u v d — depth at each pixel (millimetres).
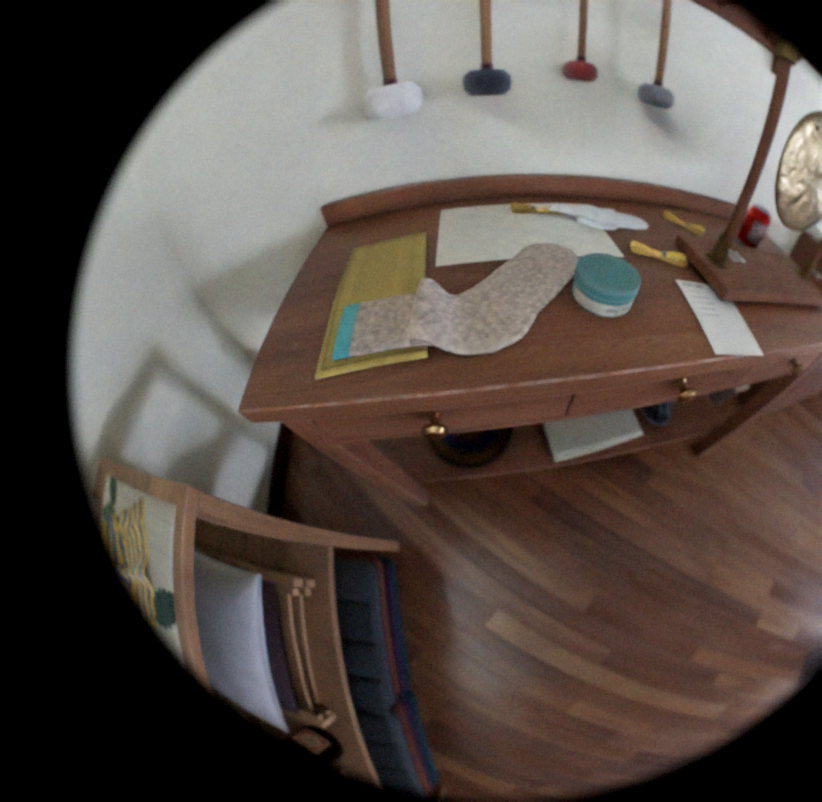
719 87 302
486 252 416
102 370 188
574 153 495
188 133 200
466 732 415
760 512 822
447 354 305
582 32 234
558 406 389
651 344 312
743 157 446
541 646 642
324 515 882
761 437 1023
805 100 212
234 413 726
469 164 500
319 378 287
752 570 684
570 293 361
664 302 356
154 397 374
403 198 510
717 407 1132
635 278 318
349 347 300
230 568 287
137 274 287
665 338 318
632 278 318
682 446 1037
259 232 495
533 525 896
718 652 508
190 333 532
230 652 161
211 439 591
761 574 661
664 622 644
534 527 892
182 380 493
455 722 444
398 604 711
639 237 460
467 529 889
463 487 976
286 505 884
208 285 548
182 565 122
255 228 482
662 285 378
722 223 562
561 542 858
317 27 168
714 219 569
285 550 432
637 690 488
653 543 828
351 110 347
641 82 341
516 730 425
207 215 391
